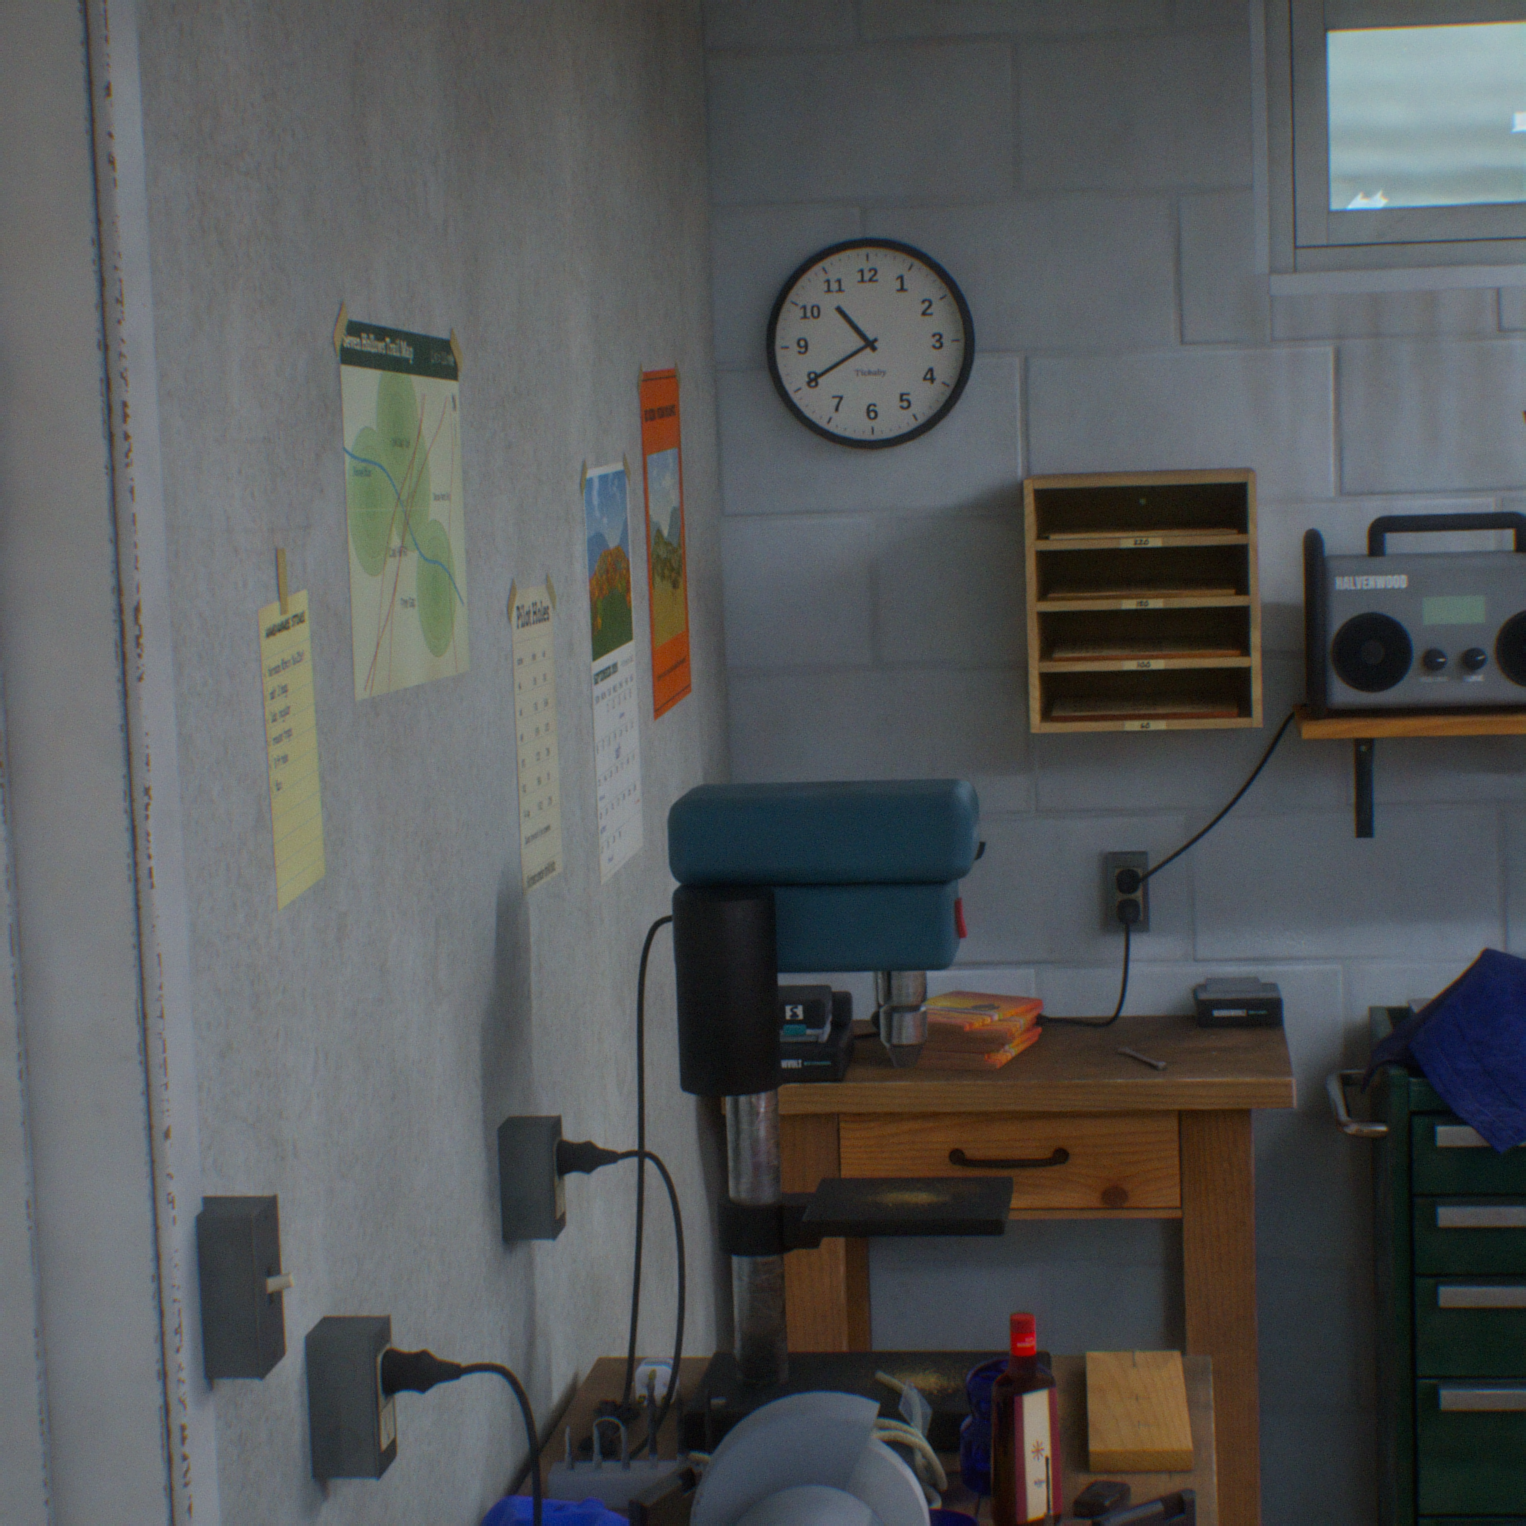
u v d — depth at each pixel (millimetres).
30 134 1864
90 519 1885
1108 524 4326
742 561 4398
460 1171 2747
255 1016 2153
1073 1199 4077
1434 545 4290
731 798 2911
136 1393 1942
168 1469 1952
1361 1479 4440
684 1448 2795
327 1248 2319
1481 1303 3871
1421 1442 3933
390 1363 2264
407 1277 2553
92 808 1904
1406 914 4348
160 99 1994
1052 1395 2679
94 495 1883
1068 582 4335
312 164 2345
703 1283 4094
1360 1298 4412
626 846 3597
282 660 2235
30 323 1877
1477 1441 3925
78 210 1866
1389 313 4264
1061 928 4403
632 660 3663
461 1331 2737
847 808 2887
